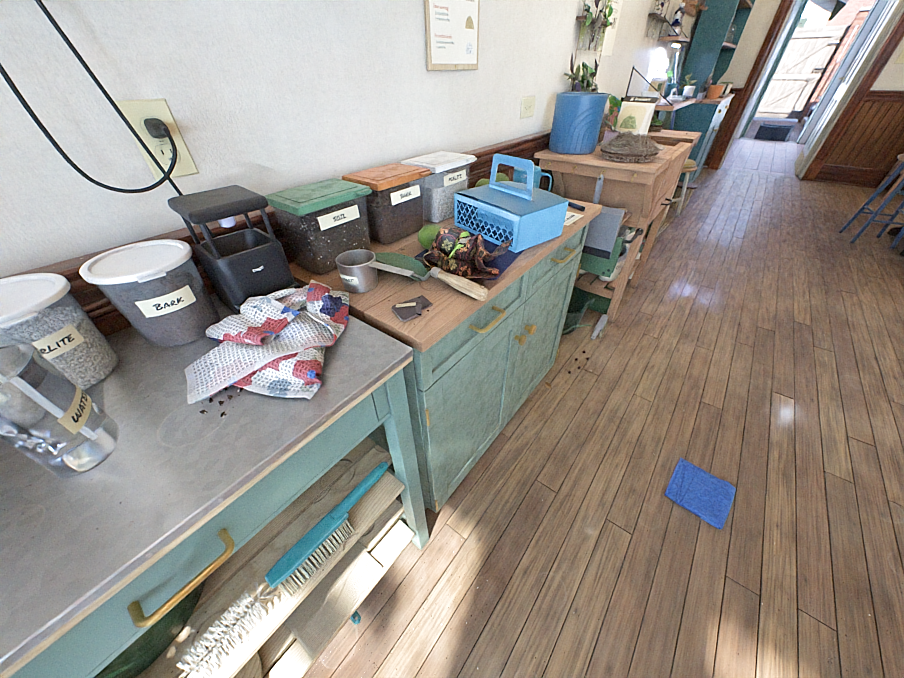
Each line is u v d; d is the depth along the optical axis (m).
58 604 0.285
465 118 1.116
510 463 1.256
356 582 0.857
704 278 2.328
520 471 1.230
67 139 0.485
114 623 0.339
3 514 0.344
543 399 1.496
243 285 0.569
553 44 1.352
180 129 0.576
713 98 3.135
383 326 0.607
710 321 1.938
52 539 0.325
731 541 1.044
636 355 1.717
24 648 0.268
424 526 0.968
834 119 3.945
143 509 0.346
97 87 0.488
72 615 0.287
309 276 0.732
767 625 0.887
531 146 1.465
